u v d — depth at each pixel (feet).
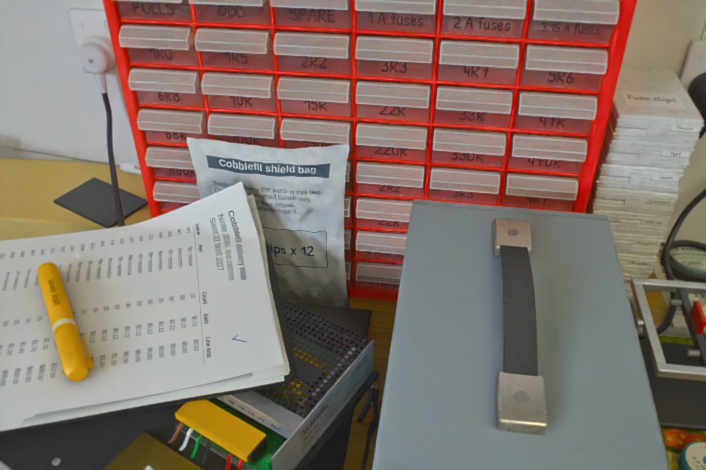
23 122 2.691
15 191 2.532
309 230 2.090
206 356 1.616
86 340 1.664
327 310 2.206
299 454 1.559
